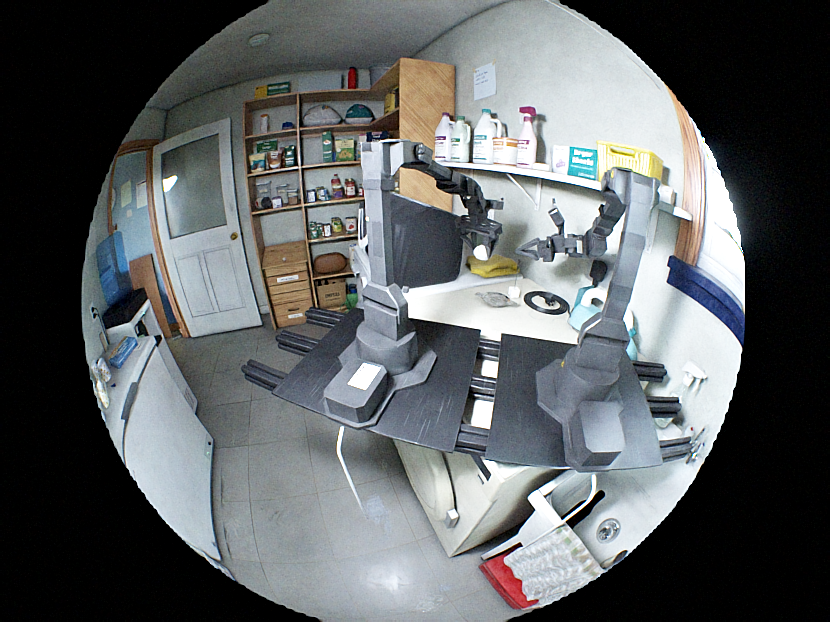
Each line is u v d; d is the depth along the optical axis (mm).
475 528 590
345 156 2062
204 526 684
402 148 387
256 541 816
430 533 994
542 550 398
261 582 562
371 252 494
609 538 471
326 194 2234
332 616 465
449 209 1718
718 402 344
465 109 1334
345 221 2667
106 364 582
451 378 565
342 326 734
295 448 1397
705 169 340
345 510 1089
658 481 457
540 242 719
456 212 1700
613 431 348
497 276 1157
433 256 1001
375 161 401
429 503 776
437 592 691
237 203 2164
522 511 749
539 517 460
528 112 762
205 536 619
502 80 994
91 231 557
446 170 546
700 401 438
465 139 1172
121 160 1187
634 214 328
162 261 1856
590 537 500
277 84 1578
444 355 632
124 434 448
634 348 620
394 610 582
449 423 462
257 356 2120
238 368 1965
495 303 928
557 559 338
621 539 423
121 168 1254
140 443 547
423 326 738
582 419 383
